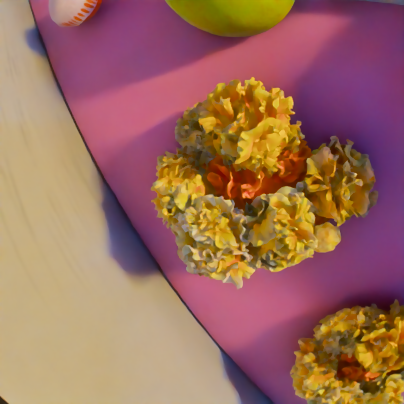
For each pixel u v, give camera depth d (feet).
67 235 0.566
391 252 0.492
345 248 0.531
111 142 0.720
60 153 0.679
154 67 0.642
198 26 0.463
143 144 0.681
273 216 0.401
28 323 0.365
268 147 0.439
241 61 0.564
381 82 0.464
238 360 0.671
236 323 0.654
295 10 0.505
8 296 0.364
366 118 0.486
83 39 0.724
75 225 0.600
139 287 0.642
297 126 0.441
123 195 0.728
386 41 0.445
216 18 0.411
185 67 0.613
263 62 0.547
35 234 0.496
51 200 0.580
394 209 0.483
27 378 0.283
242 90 0.432
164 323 0.625
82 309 0.482
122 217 0.742
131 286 0.625
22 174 0.543
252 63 0.556
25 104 0.647
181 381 0.531
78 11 0.588
